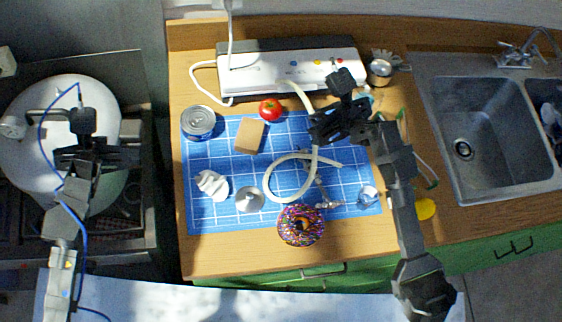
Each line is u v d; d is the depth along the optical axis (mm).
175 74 1167
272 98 1152
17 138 880
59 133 921
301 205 990
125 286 1075
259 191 1034
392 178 788
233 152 1079
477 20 1289
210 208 1007
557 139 1482
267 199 1034
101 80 1171
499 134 1439
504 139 1414
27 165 885
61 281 631
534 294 1937
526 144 1305
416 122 1190
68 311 615
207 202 1013
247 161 1072
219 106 1136
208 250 965
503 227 1076
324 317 1103
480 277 1953
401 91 1233
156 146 1490
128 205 1657
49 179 883
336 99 1190
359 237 1021
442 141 1170
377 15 1210
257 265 963
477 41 1345
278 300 1110
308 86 1117
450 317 1134
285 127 1128
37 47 1077
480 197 1105
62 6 975
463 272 1814
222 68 1090
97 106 973
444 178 1121
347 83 824
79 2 979
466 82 1323
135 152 1709
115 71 1150
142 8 1048
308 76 1108
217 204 1014
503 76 1325
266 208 1024
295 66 1118
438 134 1177
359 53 1278
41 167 887
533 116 1266
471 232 1061
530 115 1275
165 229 1891
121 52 1089
